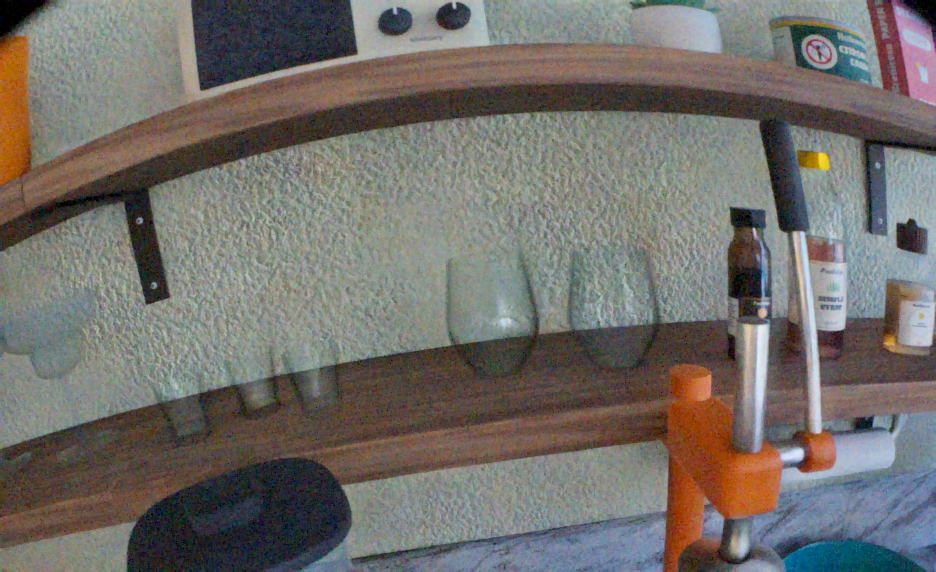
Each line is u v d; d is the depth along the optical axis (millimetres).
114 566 771
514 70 323
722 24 458
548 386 519
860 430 642
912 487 803
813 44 361
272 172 534
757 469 383
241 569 334
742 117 509
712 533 806
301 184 546
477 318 648
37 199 321
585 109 506
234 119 321
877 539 851
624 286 639
